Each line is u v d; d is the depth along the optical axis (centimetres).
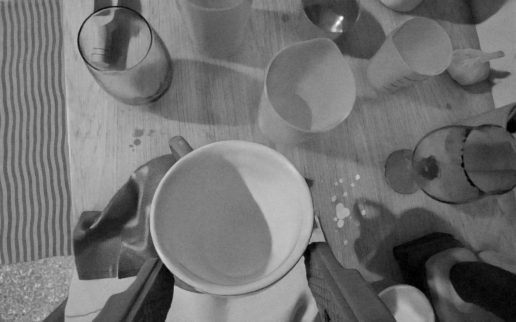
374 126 40.4
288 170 15.6
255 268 18.8
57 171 118.5
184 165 15.7
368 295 9.9
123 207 33.3
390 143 40.4
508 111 31.7
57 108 121.6
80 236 31.8
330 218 38.0
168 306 13.7
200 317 32.1
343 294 10.1
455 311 31.5
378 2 43.0
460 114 42.4
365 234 38.3
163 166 34.1
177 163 15.5
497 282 26.2
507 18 39.8
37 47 123.7
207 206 19.1
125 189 33.9
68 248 115.0
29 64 122.4
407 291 32.6
